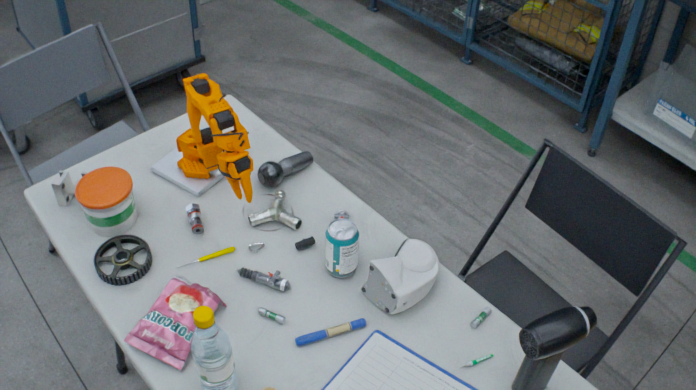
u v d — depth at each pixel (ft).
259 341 3.776
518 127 9.513
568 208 5.052
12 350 6.244
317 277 4.159
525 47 10.069
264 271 4.172
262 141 5.141
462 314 3.994
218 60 10.477
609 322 6.944
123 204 4.192
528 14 9.256
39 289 6.865
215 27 11.296
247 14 11.691
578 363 4.862
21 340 6.347
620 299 7.191
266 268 4.191
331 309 3.979
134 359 3.629
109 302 3.906
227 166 4.035
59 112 9.298
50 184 4.661
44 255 7.237
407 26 11.601
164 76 9.027
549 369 3.377
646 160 9.123
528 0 11.114
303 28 11.366
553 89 9.565
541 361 3.259
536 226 8.011
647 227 4.525
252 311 3.934
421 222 7.969
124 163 4.875
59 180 4.381
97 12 7.741
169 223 4.436
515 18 9.480
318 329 3.864
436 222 7.982
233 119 3.957
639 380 6.385
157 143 5.068
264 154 5.025
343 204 4.662
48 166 6.241
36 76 5.875
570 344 3.155
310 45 10.934
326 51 10.809
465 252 7.639
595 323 3.244
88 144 6.521
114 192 4.176
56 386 5.994
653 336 6.809
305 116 9.437
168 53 8.912
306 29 11.343
